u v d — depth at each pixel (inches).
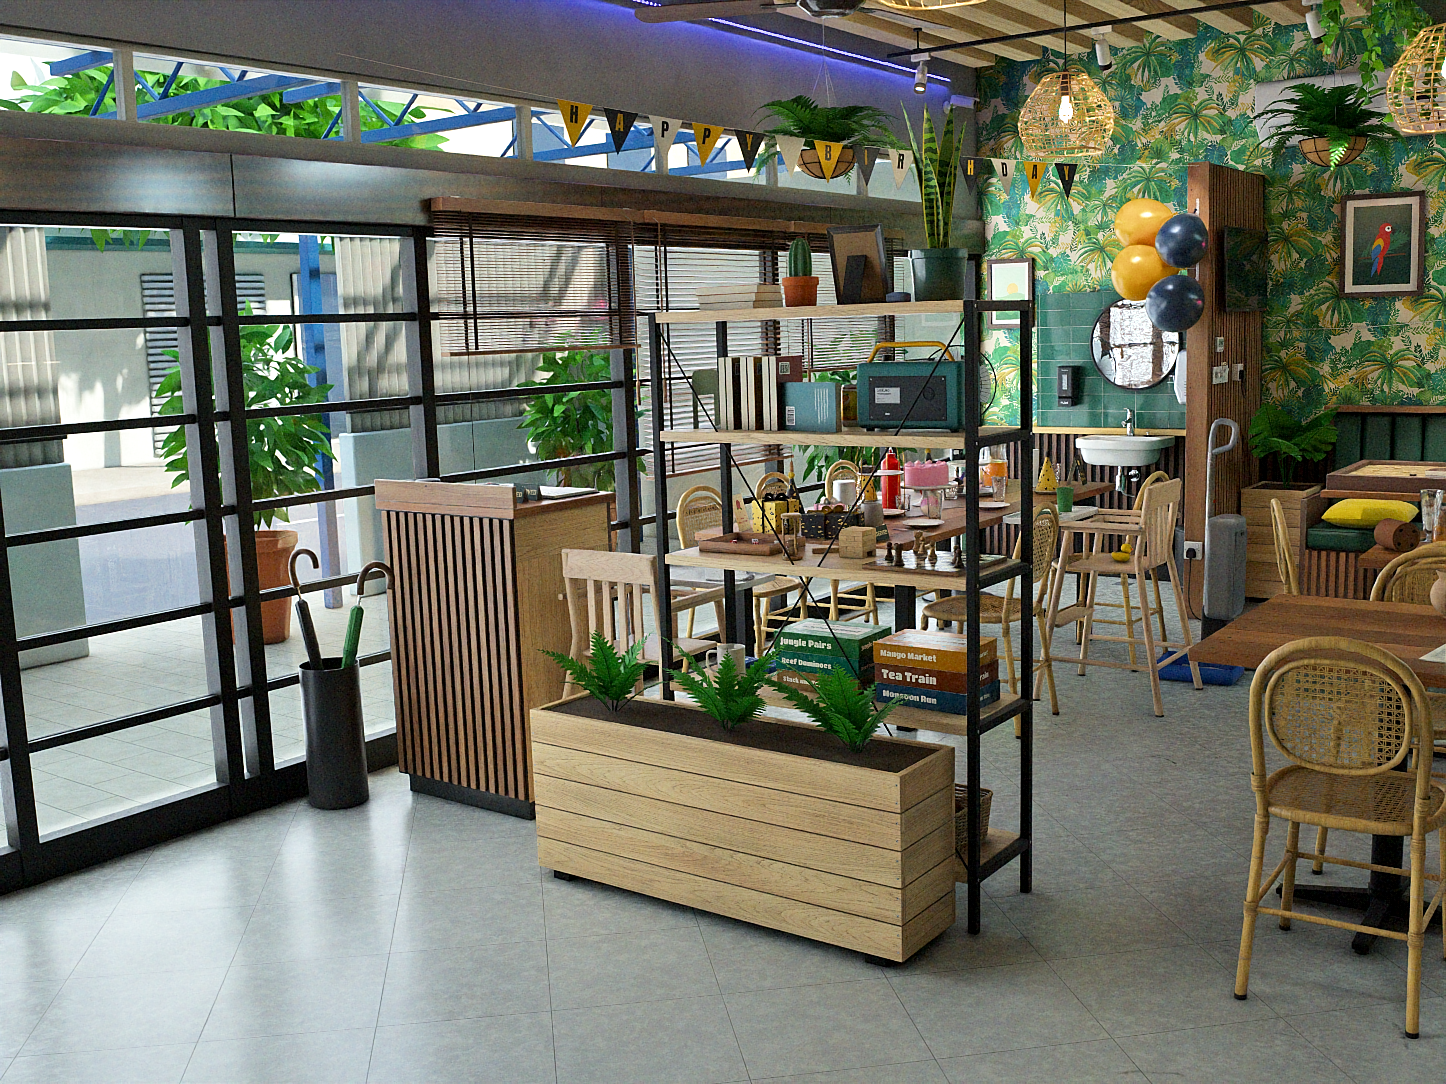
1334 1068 113.94
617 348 234.37
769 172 276.93
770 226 266.96
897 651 147.18
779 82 274.18
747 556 156.27
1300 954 134.89
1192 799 179.95
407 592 186.68
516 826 178.82
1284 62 297.67
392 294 348.31
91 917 153.23
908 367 143.32
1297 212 300.50
